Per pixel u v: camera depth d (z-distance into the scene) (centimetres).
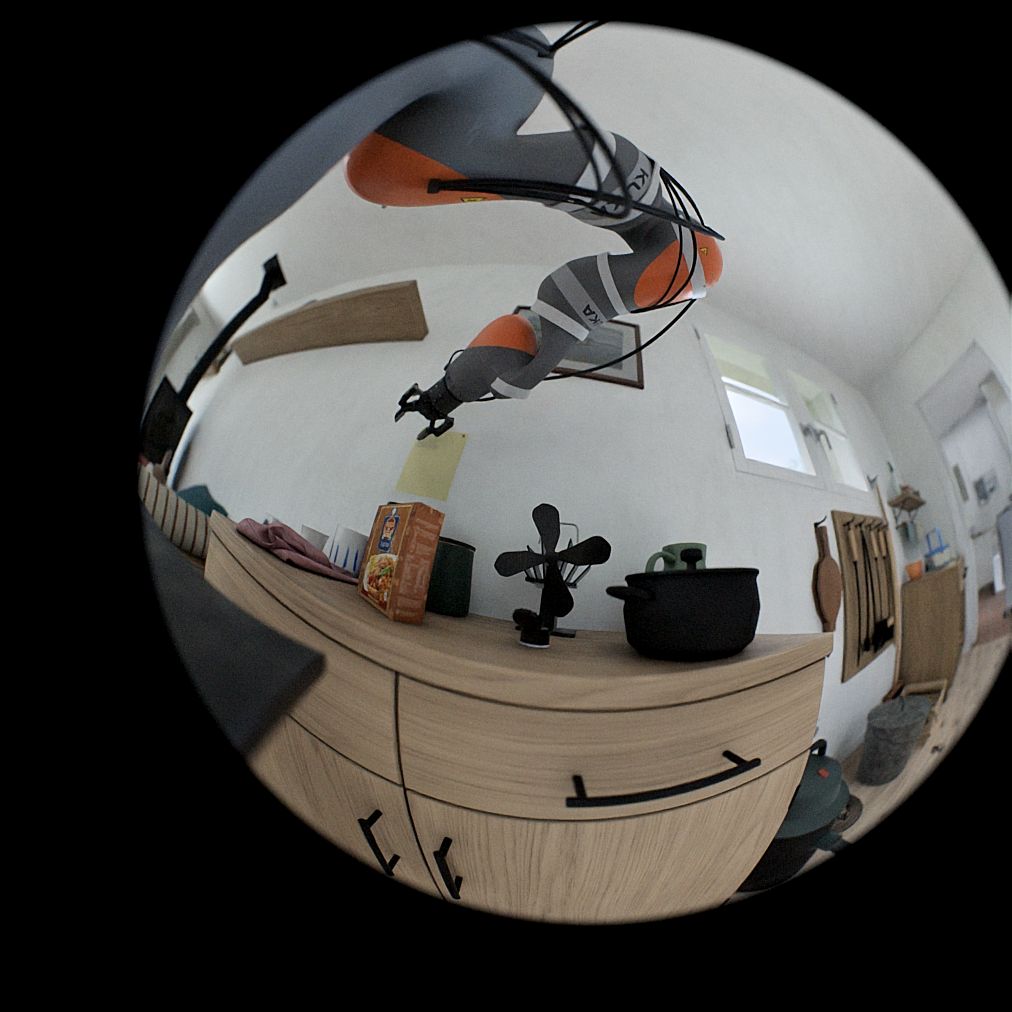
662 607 21.5
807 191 45.1
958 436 104.3
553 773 10.5
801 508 70.7
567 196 16.8
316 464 48.3
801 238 73.4
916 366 85.5
